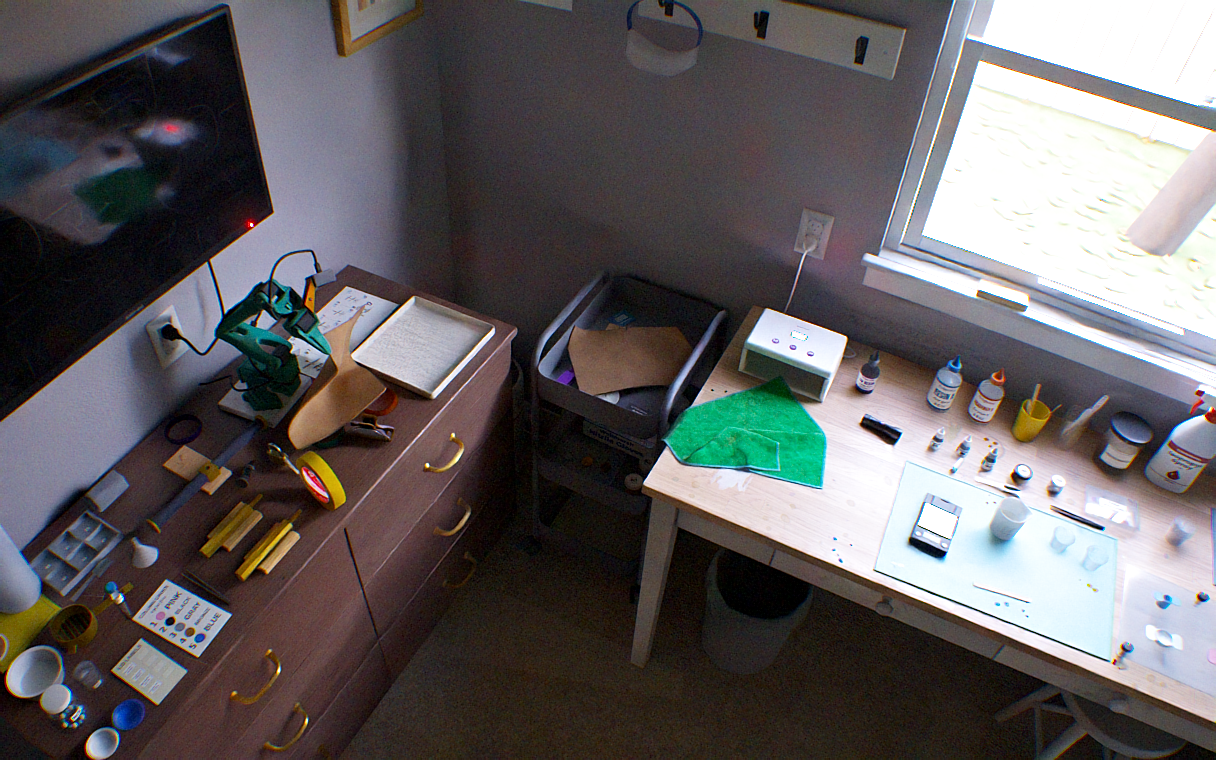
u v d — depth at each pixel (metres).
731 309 2.119
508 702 2.122
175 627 1.328
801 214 1.852
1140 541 1.593
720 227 1.978
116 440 1.555
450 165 2.254
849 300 1.934
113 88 1.199
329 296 1.935
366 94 1.856
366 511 1.586
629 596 2.342
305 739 1.675
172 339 1.560
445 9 1.935
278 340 1.598
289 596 1.439
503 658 2.209
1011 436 1.786
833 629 2.298
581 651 2.232
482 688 2.146
